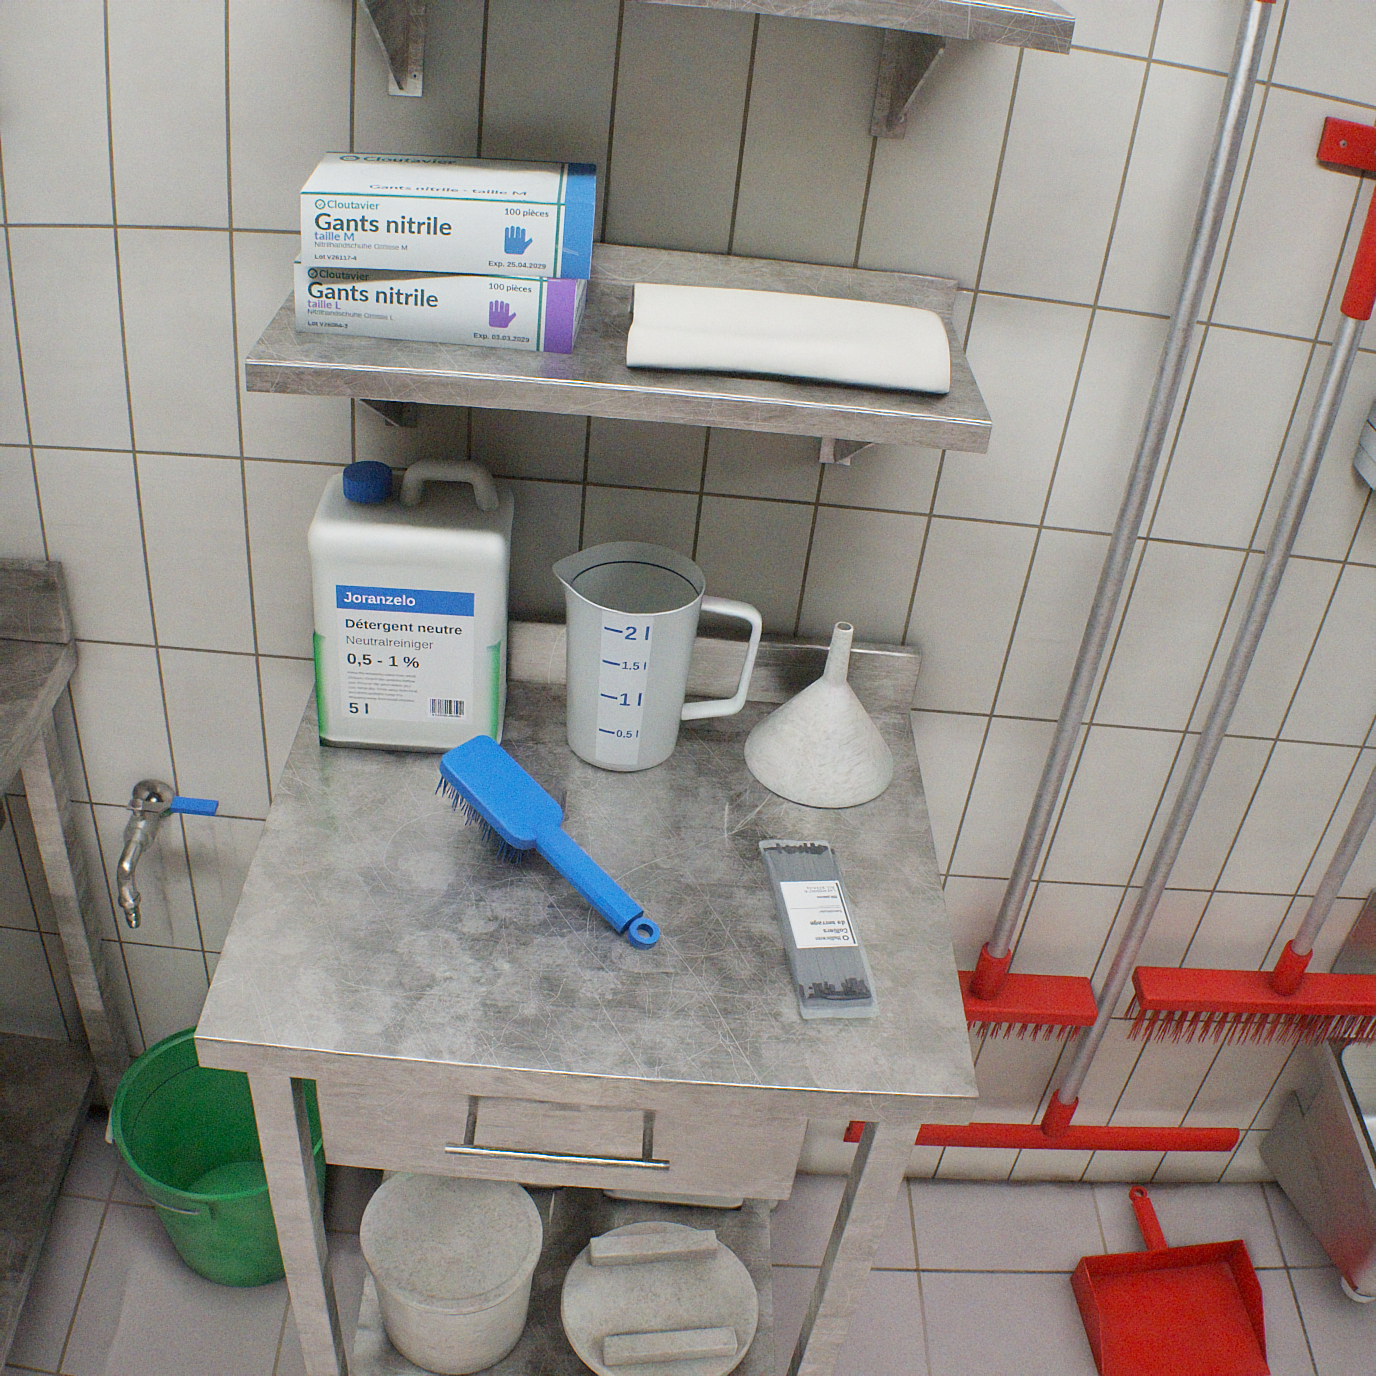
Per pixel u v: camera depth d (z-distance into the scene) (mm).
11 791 1745
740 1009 1252
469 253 1159
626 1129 1297
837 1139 2128
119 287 1359
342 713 1454
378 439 1462
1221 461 1465
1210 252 1262
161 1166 1946
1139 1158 2167
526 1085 1187
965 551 1535
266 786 1734
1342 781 1718
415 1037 1190
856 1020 1254
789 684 1608
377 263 1159
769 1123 1290
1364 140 1244
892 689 1611
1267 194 1294
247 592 1571
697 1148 1313
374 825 1396
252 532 1526
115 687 1648
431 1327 1561
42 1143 1829
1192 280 1279
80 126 1260
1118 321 1378
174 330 1388
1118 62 1226
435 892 1331
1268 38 1203
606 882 1317
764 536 1527
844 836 1452
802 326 1229
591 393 1175
